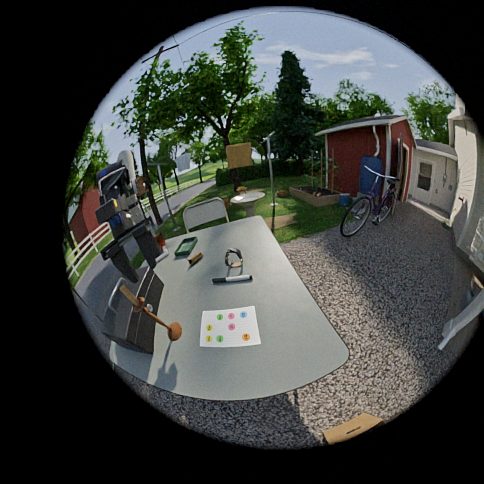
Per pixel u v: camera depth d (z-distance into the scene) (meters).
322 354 0.152
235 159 2.677
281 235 1.881
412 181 3.567
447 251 0.810
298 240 1.732
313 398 0.227
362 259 1.254
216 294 0.296
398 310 0.602
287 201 3.388
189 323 0.201
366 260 1.227
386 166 2.020
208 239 0.569
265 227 0.635
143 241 0.136
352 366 0.373
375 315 0.658
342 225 1.415
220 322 0.221
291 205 3.064
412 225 1.733
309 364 0.137
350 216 2.262
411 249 1.180
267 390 0.089
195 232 0.650
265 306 0.269
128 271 0.098
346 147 2.960
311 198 2.949
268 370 0.130
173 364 0.084
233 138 6.059
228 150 2.494
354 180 3.155
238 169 9.238
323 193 3.194
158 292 0.242
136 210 0.271
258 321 0.233
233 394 0.071
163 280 0.312
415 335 0.321
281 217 2.462
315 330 0.204
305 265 1.304
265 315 0.247
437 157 1.750
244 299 0.287
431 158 2.089
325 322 0.216
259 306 0.269
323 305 0.867
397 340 0.388
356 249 1.424
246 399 0.065
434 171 2.184
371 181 2.121
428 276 0.709
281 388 0.094
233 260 0.428
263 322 0.231
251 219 0.739
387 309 0.660
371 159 1.921
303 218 2.350
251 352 0.165
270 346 0.179
